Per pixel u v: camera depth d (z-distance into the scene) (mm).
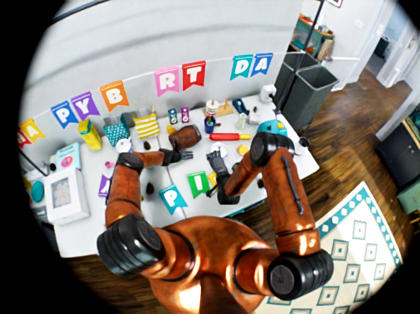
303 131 2416
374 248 1531
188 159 1064
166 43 891
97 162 1016
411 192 1702
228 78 1317
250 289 346
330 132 2491
